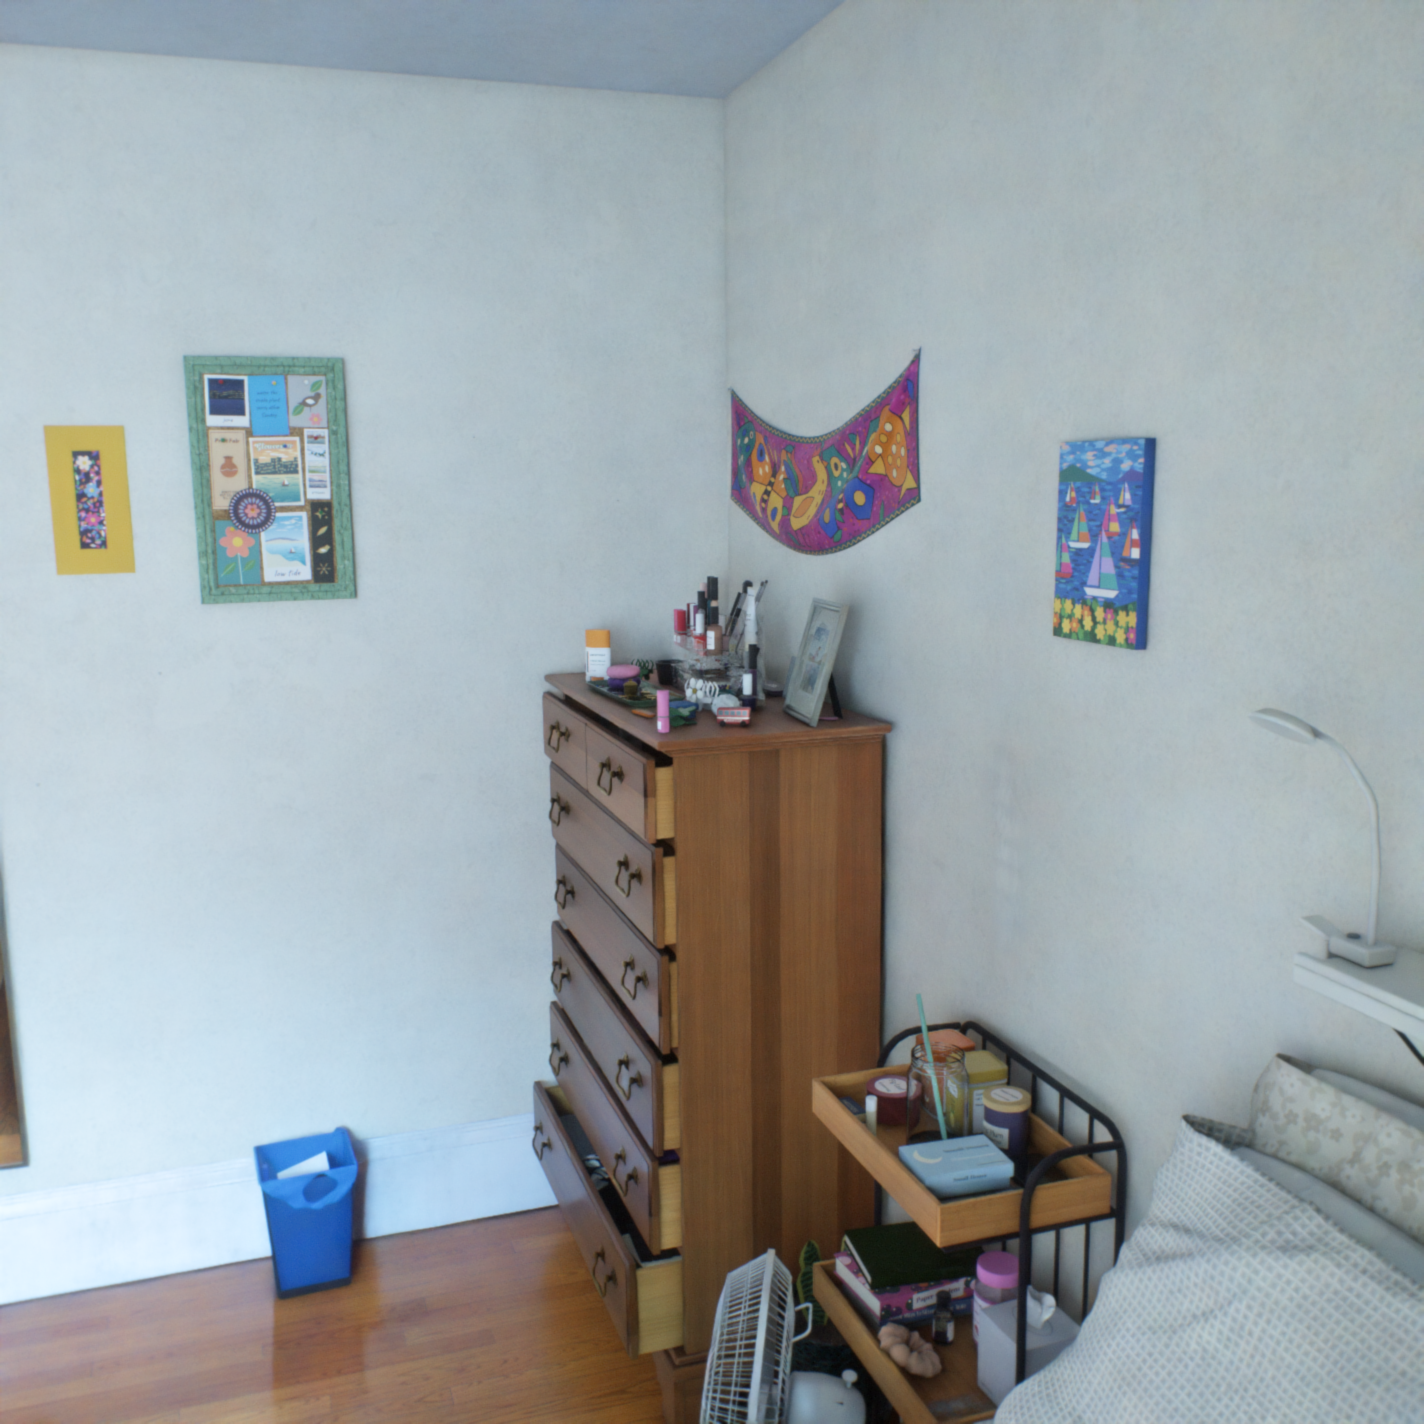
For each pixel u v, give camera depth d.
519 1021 3.456
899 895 2.644
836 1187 2.707
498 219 3.144
